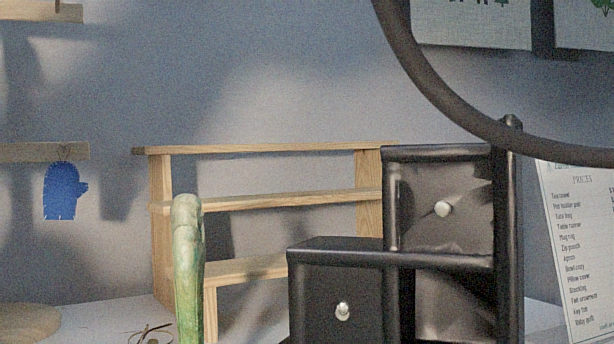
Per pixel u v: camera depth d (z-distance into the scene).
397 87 1.136
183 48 0.954
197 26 0.963
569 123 1.342
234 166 0.996
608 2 1.262
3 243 0.847
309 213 1.060
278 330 0.690
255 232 1.016
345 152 1.090
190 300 0.441
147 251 0.937
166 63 0.943
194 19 0.961
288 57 1.035
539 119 1.301
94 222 0.901
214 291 0.652
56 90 0.873
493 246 0.486
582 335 0.588
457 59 1.198
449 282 0.566
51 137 0.872
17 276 0.856
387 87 1.126
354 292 0.543
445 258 0.505
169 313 0.779
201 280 0.451
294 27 1.039
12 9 0.688
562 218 0.606
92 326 0.730
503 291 0.474
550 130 1.317
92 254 0.901
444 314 0.566
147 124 0.932
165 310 0.795
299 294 0.563
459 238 0.503
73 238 0.889
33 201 0.864
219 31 0.979
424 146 0.509
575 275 0.599
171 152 0.793
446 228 0.507
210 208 0.732
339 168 1.085
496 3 1.161
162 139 0.943
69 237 0.886
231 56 0.989
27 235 0.861
